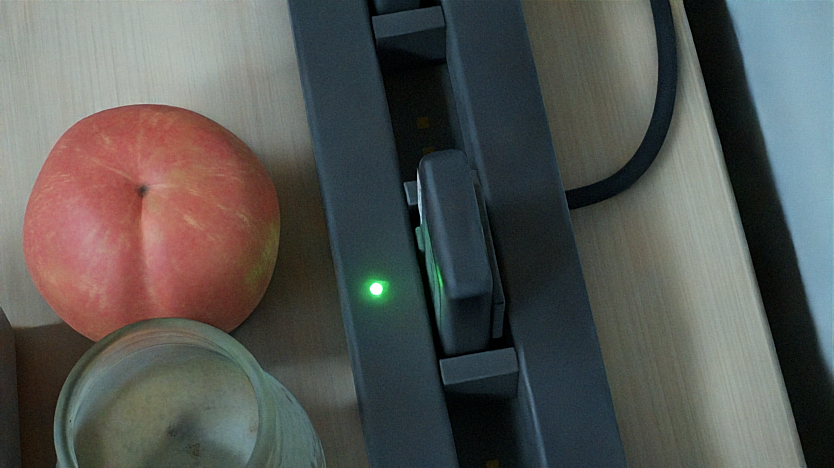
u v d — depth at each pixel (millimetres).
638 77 728
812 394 741
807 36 663
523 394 644
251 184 643
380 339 646
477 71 684
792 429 677
